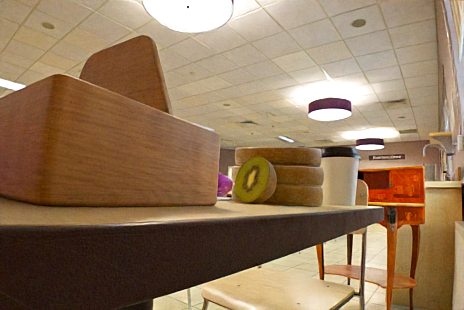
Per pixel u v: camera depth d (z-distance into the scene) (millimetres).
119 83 233
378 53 4120
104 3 3295
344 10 3211
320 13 3312
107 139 144
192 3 2643
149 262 89
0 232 57
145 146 167
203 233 111
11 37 4042
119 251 81
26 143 128
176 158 190
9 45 4281
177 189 190
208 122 8871
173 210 153
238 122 8683
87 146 134
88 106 135
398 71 4634
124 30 3895
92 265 74
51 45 4326
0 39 4074
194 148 208
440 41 3012
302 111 7230
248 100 6611
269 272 1094
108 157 144
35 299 61
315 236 213
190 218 112
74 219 82
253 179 335
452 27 1820
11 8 3294
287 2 3161
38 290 62
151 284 89
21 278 59
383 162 10313
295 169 364
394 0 2929
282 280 995
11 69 5262
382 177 1948
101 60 253
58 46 4361
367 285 2350
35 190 116
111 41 4206
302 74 5059
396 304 1871
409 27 3384
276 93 6070
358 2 3042
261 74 5159
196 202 208
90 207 134
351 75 4957
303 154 384
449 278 1699
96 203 137
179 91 6265
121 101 152
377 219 465
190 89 6105
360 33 3648
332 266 1908
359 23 3427
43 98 126
